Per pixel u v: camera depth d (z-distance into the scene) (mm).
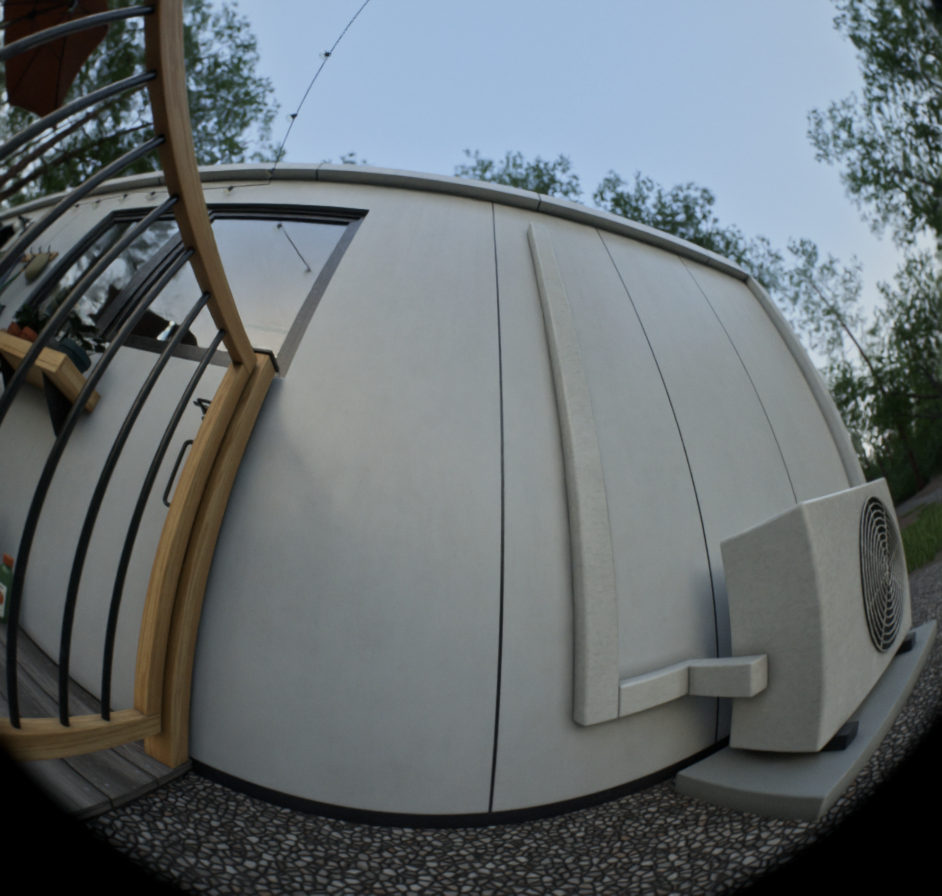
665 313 1347
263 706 359
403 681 461
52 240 1058
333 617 520
